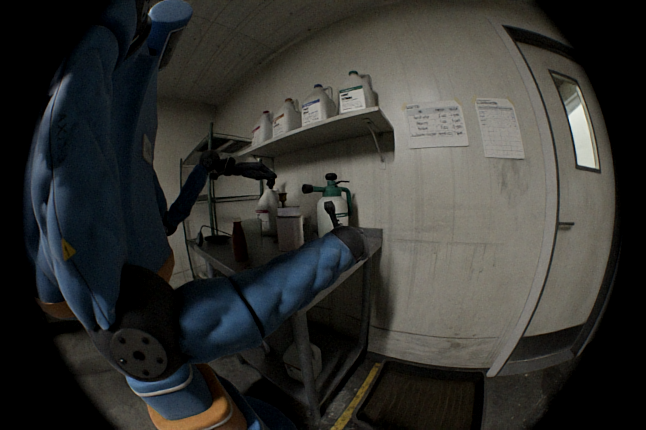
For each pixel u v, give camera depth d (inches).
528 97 11.30
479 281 21.69
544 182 12.82
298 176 42.74
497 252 19.72
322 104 28.42
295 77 40.26
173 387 5.58
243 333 4.16
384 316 33.12
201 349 3.12
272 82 45.73
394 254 31.23
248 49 38.58
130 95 3.88
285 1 21.90
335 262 8.61
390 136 29.23
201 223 70.47
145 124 6.49
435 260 26.73
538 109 10.44
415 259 28.92
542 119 10.43
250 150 37.62
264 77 47.96
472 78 17.75
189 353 2.84
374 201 32.61
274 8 23.82
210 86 53.69
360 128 27.97
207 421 5.50
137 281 2.53
